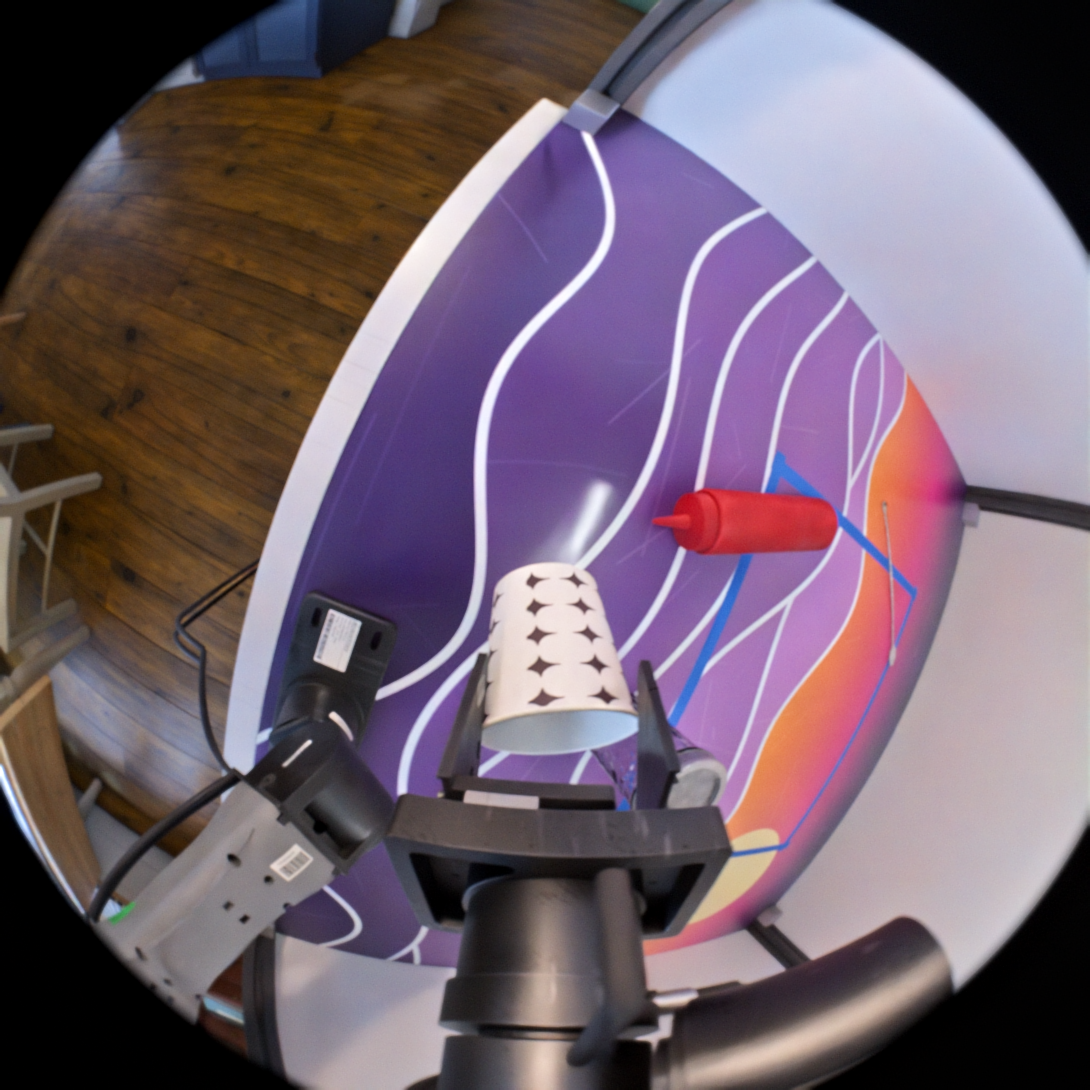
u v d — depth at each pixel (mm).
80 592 754
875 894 458
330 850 169
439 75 841
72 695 734
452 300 297
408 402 300
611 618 377
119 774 820
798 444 422
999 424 409
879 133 167
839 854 595
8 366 399
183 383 833
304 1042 135
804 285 403
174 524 882
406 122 870
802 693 487
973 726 473
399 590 318
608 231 324
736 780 474
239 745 288
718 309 369
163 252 697
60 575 708
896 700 611
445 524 322
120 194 493
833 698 518
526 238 305
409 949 369
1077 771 172
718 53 173
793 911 592
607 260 329
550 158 295
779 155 279
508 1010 55
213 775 978
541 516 344
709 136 300
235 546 957
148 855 773
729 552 356
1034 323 204
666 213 338
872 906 443
